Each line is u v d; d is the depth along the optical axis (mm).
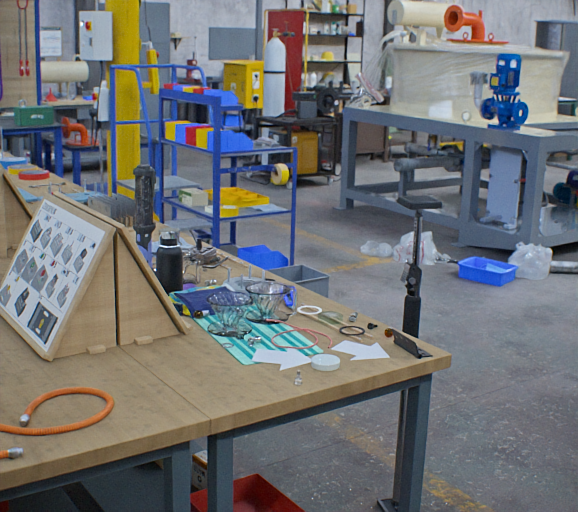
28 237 2160
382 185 7518
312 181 8666
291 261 4944
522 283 5304
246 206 4992
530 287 5223
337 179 8827
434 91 6430
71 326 1855
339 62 12749
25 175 3956
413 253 2495
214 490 1684
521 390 3686
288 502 2236
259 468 2970
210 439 1667
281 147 4841
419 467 2024
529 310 4780
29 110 6084
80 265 1874
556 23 10879
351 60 13147
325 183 8574
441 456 3088
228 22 11996
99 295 1878
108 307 1898
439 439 3220
